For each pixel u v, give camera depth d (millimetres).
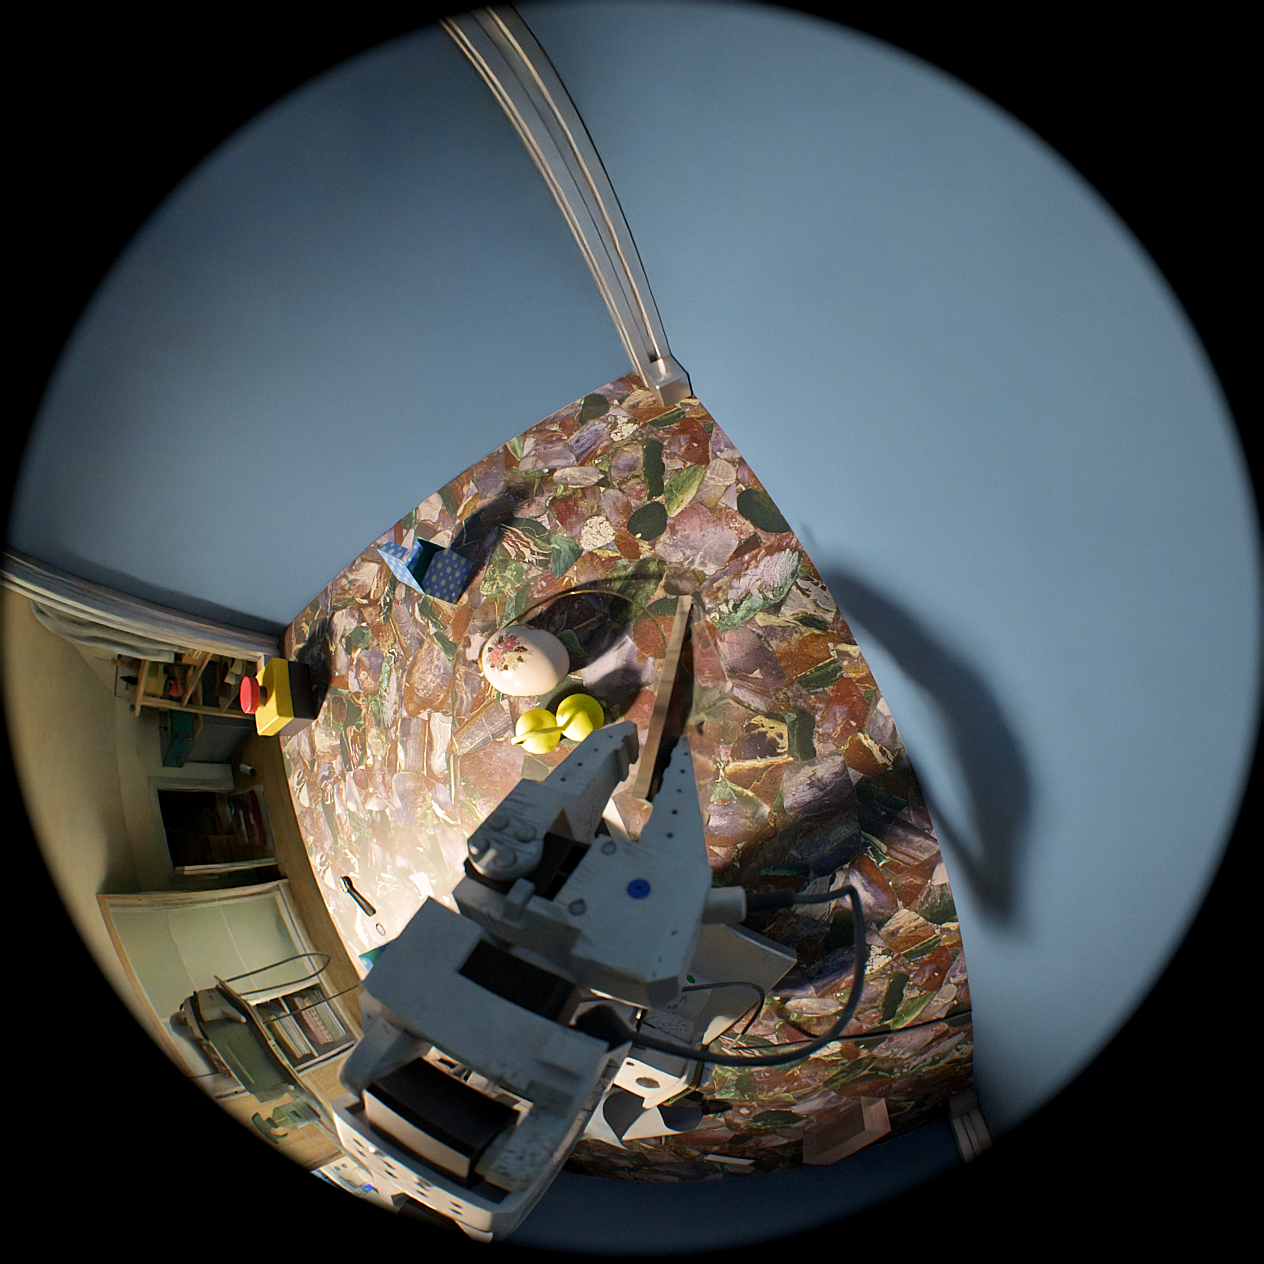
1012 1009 68
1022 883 85
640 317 244
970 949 138
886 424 98
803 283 88
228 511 222
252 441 191
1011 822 95
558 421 327
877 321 72
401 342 203
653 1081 122
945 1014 134
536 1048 51
